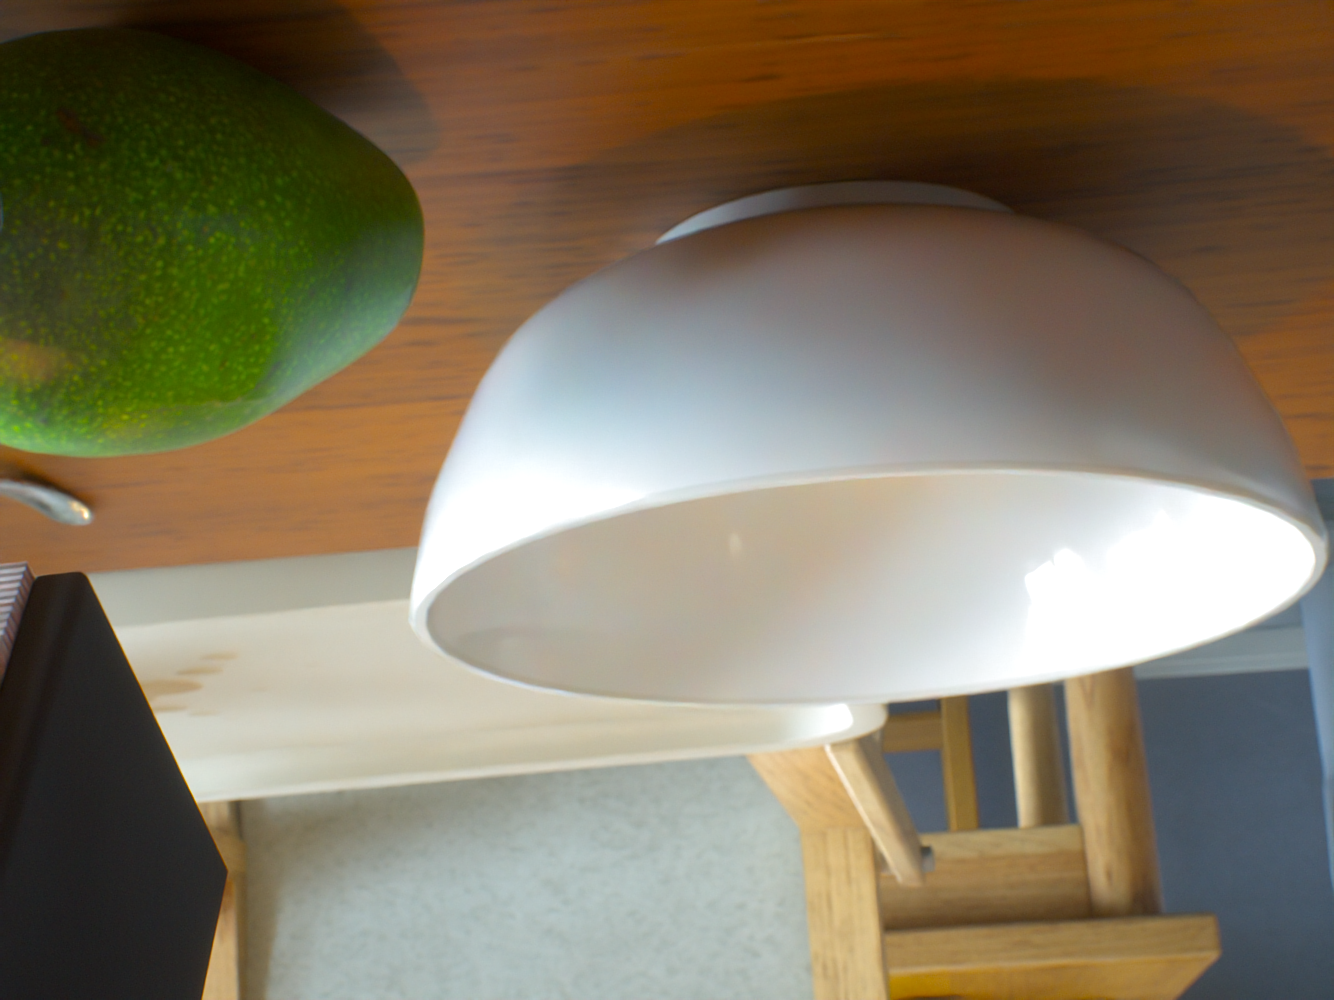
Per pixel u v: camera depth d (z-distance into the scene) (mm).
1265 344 476
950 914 1577
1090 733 1592
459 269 418
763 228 366
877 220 363
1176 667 3733
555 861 1152
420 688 760
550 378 366
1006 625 468
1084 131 380
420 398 479
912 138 379
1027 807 2285
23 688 84
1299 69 365
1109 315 358
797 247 359
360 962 1153
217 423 323
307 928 1162
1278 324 466
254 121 314
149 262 300
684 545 468
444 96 357
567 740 825
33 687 84
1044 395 343
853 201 389
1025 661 466
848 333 346
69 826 84
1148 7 343
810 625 476
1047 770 2288
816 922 1111
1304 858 3642
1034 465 338
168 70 310
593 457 351
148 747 92
